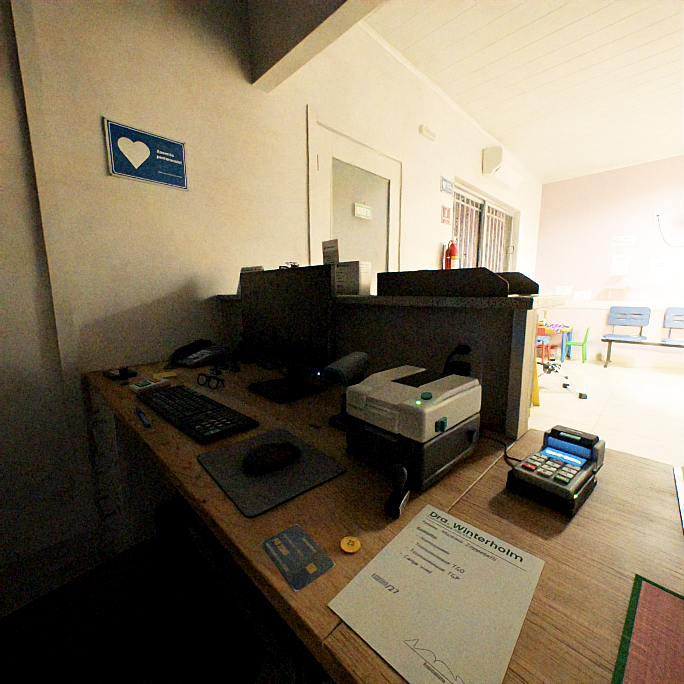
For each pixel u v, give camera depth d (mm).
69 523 1288
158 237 1408
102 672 513
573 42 2305
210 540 501
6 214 1086
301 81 1845
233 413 800
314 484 520
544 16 2085
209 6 1466
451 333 797
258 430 732
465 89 2818
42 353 1182
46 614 608
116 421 982
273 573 362
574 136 3696
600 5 2013
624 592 339
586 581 352
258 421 782
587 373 4160
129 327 1365
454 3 1984
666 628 300
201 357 1365
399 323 918
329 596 334
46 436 1212
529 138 3731
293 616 320
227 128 1574
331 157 2052
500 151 3473
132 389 1023
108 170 1265
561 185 5073
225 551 459
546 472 488
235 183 1628
